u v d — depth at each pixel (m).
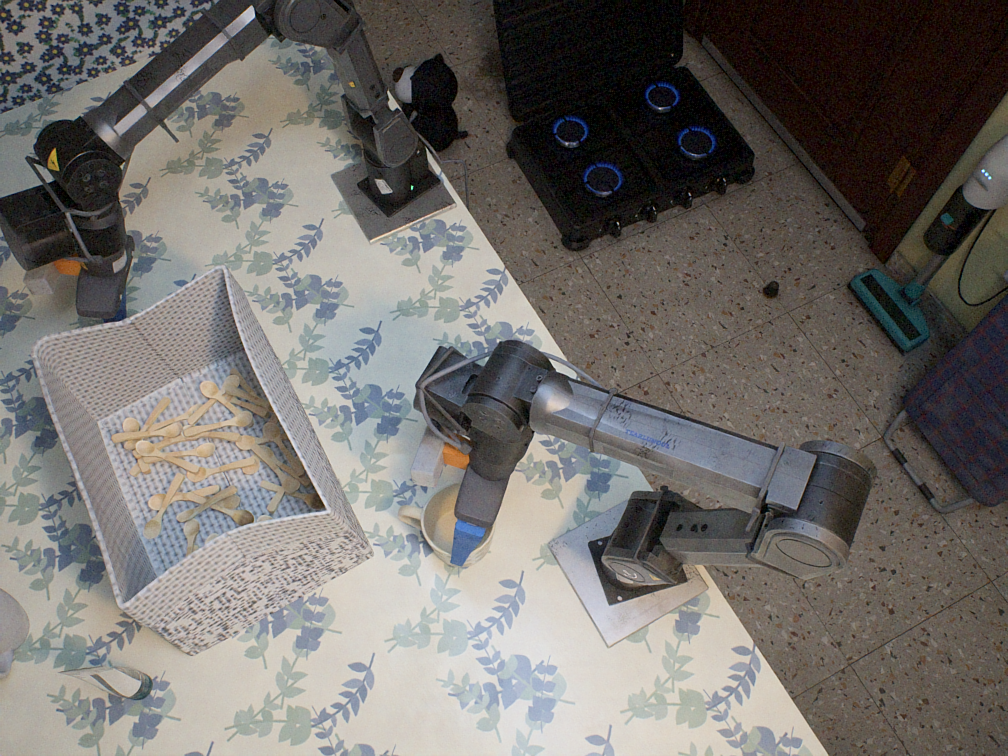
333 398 1.137
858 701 1.825
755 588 1.931
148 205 1.277
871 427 2.101
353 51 0.990
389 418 1.124
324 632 1.005
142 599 0.829
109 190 0.877
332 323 1.187
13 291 1.212
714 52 2.612
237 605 0.962
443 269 1.225
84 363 1.006
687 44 2.668
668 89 2.446
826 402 2.131
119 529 0.983
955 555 1.961
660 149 2.386
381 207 1.255
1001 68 1.723
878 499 2.021
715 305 2.254
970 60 1.799
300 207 1.274
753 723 0.959
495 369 0.733
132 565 0.953
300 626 1.008
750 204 2.397
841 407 2.125
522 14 2.241
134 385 1.094
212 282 0.993
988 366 1.672
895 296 2.204
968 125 1.857
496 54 2.652
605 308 2.252
